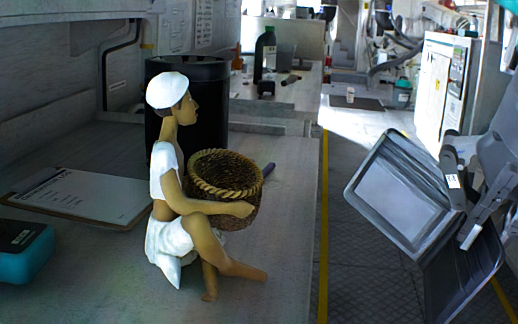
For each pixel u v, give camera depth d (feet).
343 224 8.649
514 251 7.127
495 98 10.214
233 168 1.858
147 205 2.050
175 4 5.353
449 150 0.940
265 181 2.468
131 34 4.240
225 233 1.871
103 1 2.466
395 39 24.207
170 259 1.509
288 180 2.501
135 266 1.582
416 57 24.197
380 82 26.390
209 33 7.176
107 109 3.929
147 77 2.535
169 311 1.352
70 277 1.473
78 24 3.049
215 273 1.466
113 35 3.855
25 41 2.594
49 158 2.626
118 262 1.597
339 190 10.330
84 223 1.864
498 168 0.902
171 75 1.476
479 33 31.496
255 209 1.532
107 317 1.293
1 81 2.413
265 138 3.292
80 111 3.318
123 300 1.383
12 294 1.333
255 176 1.711
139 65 4.544
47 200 2.006
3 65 2.409
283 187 2.398
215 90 2.364
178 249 1.480
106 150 2.833
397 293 6.461
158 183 1.485
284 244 1.809
